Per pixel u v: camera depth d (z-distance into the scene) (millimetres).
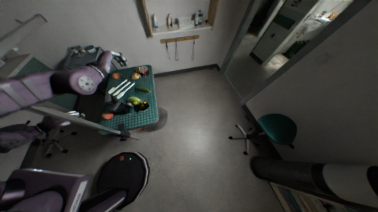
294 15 1551
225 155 1332
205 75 2181
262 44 2199
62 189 376
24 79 187
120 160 1084
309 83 818
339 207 691
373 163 568
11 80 172
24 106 189
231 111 1695
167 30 1237
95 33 1197
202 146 1396
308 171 668
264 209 1032
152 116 787
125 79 1016
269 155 1323
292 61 896
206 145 1403
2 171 986
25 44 1075
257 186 1145
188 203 1071
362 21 512
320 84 753
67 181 401
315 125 835
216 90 1948
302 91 878
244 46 2844
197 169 1248
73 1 913
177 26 1302
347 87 625
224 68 2056
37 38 1066
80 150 1362
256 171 1178
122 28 1230
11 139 317
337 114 695
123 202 879
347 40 582
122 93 903
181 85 2024
